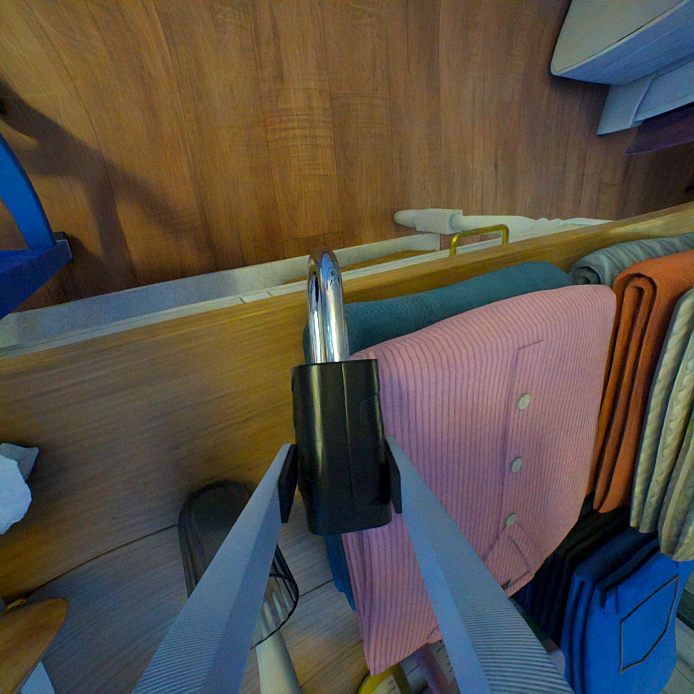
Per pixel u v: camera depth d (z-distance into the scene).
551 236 0.425
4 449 0.213
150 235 0.895
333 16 0.921
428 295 0.287
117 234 0.861
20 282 0.446
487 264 0.361
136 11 0.762
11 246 0.777
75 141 0.770
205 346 0.258
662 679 0.683
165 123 0.832
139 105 0.799
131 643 0.308
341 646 0.462
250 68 0.875
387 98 1.059
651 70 1.350
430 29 1.050
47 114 0.745
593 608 0.519
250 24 0.846
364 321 0.259
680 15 1.099
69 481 0.243
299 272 0.902
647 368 0.366
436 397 0.231
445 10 1.054
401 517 0.250
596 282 0.393
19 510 0.212
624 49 1.168
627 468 0.406
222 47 0.835
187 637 0.053
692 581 2.188
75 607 0.275
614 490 0.419
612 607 0.516
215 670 0.050
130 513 0.270
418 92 1.097
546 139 1.404
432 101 1.128
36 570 0.253
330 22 0.922
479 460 0.273
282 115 0.945
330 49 0.943
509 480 0.301
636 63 1.267
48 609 0.235
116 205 0.840
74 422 0.233
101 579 0.277
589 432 0.356
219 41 0.829
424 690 0.611
